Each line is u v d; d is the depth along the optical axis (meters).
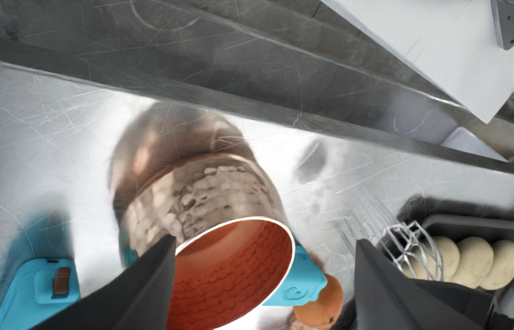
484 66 0.635
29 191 0.363
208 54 0.803
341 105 1.006
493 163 0.723
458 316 0.087
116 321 0.080
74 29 0.682
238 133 0.435
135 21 0.719
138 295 0.090
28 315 0.355
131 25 0.719
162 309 0.108
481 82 0.648
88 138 0.367
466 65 0.616
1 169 0.345
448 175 0.636
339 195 0.544
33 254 0.388
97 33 0.700
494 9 0.586
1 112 0.328
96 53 0.712
